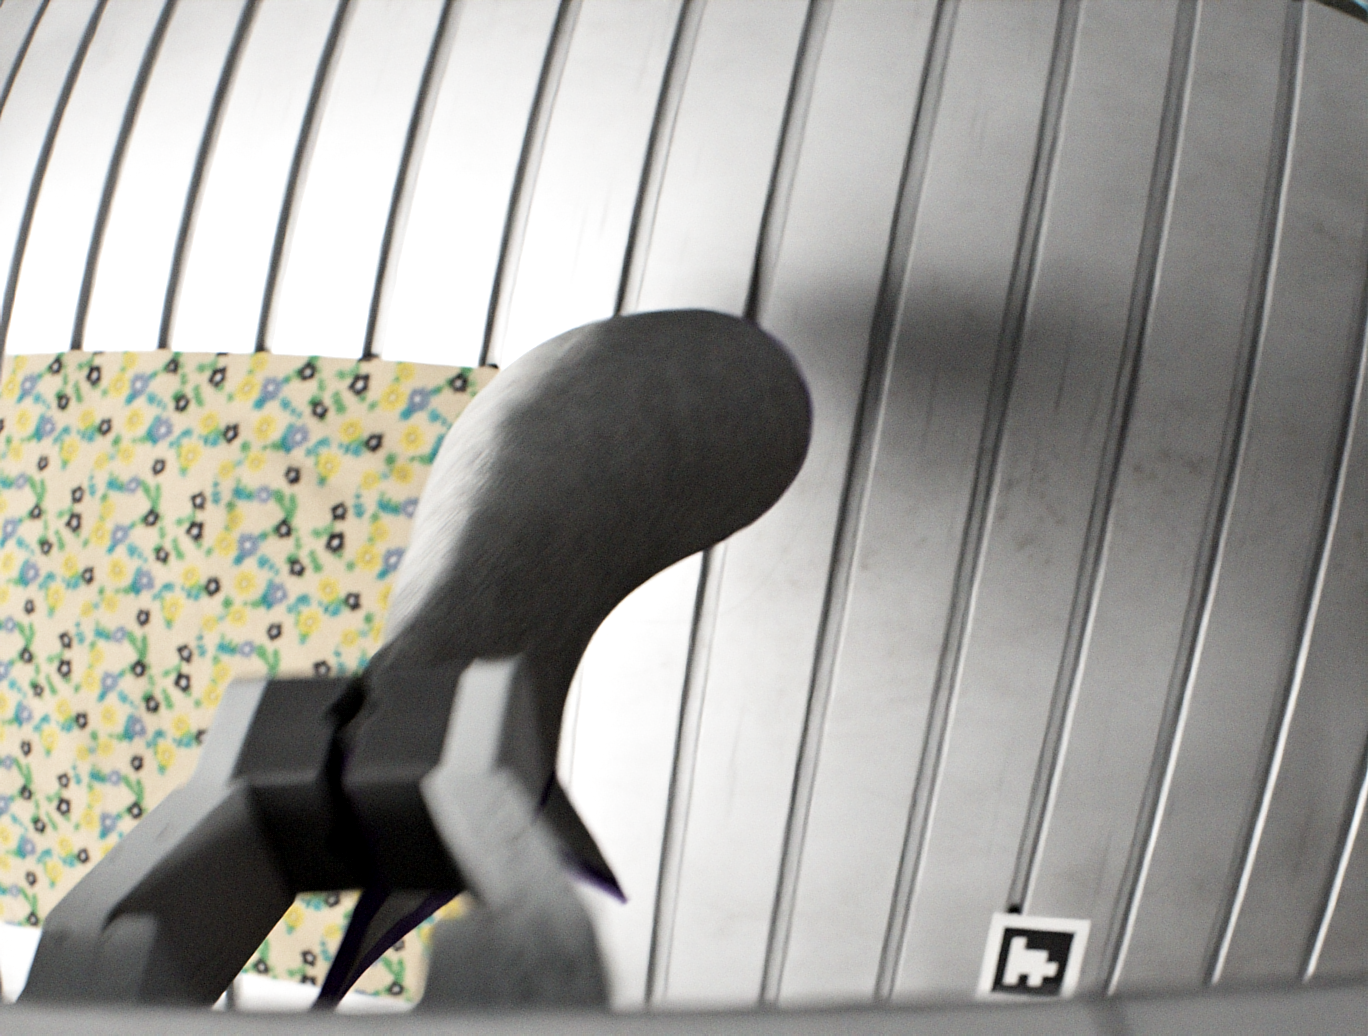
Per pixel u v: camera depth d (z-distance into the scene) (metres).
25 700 0.528
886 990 0.655
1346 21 0.474
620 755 0.581
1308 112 0.495
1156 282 0.525
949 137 0.490
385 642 0.138
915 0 0.461
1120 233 0.515
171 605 0.524
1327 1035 0.085
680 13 0.454
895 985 0.642
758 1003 0.087
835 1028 0.085
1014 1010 0.087
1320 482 0.568
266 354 0.488
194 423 0.494
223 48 0.419
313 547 0.525
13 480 0.485
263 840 0.114
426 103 0.464
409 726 0.114
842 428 0.537
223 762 0.110
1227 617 0.589
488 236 0.484
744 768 0.590
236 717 0.114
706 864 0.606
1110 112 0.491
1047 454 0.551
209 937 0.111
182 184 0.446
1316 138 0.501
